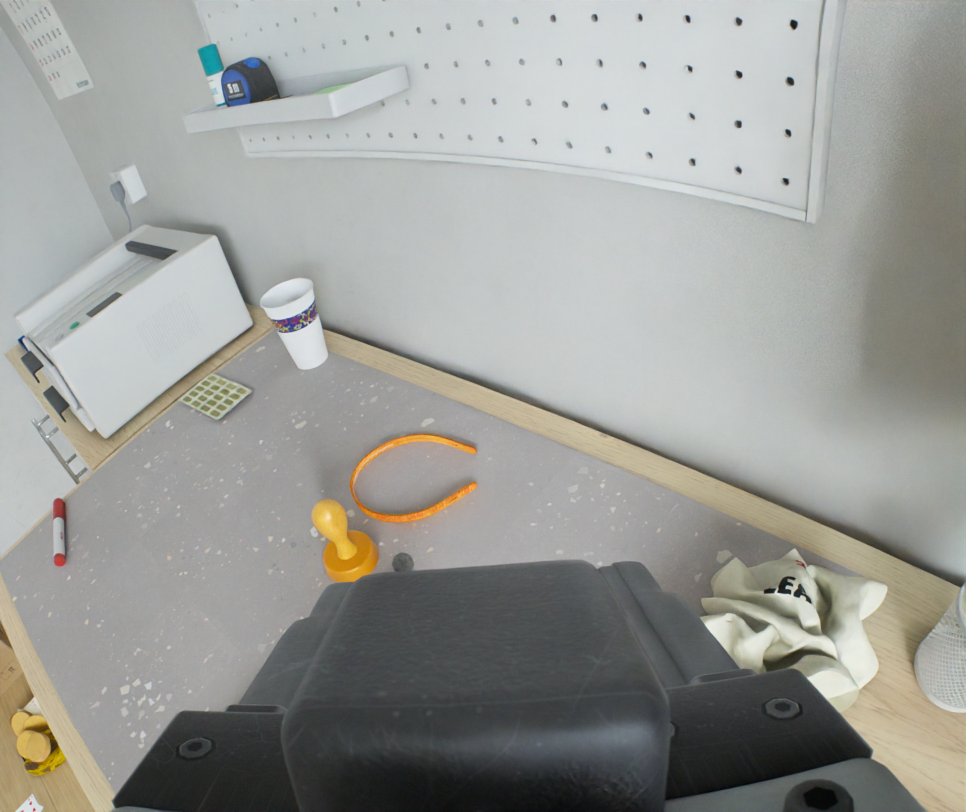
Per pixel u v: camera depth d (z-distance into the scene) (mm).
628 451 686
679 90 390
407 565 64
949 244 350
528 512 646
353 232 811
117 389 918
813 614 431
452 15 453
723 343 557
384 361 885
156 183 1109
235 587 639
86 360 853
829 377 499
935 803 370
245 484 750
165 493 767
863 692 449
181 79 804
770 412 571
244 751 60
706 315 549
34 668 600
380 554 639
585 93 440
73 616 644
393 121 589
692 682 81
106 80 956
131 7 752
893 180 350
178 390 1002
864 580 452
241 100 604
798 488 606
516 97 482
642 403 683
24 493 1582
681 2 339
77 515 772
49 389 1011
